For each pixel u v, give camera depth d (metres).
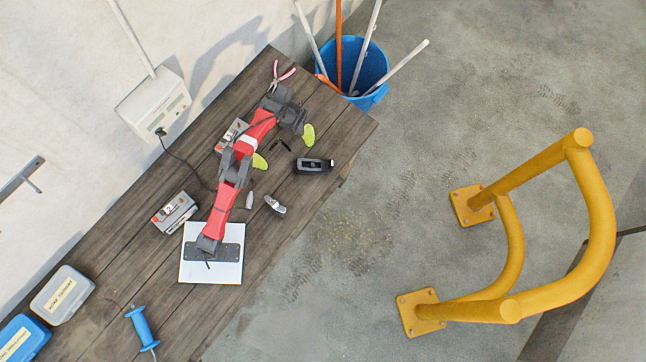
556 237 2.602
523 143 2.764
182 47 1.344
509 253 2.169
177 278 1.544
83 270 1.526
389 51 2.879
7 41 0.842
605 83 2.943
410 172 2.648
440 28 2.963
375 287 2.436
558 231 2.614
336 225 2.520
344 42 2.297
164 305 1.515
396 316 2.400
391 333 2.372
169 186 1.636
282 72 1.809
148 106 1.257
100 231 1.569
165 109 1.312
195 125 1.713
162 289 1.529
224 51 1.578
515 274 2.109
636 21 3.114
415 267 2.486
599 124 2.848
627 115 2.884
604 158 2.779
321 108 1.776
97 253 1.546
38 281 1.500
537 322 2.450
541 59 2.957
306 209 1.652
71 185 1.312
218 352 2.276
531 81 2.900
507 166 2.710
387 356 2.337
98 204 1.514
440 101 2.803
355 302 2.405
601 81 2.945
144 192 1.622
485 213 2.574
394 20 2.952
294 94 1.785
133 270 1.540
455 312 1.773
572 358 1.967
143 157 1.573
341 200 2.564
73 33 0.962
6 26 0.821
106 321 1.484
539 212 2.639
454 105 2.802
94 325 1.478
